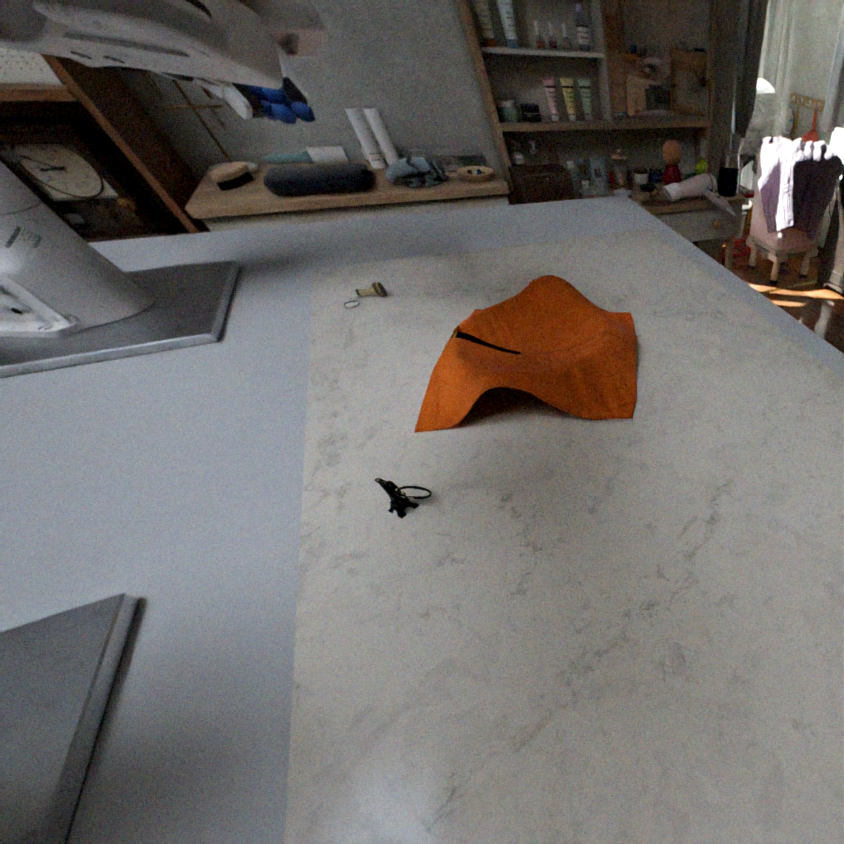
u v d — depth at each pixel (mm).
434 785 302
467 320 644
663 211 1679
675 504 488
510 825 290
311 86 1288
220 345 639
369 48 1295
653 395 624
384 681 345
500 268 880
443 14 1322
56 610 366
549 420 572
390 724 325
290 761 306
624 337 667
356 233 956
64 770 284
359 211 1232
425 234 978
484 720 331
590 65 1570
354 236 944
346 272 824
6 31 222
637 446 549
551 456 527
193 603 378
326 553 418
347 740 317
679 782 312
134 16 216
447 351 590
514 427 558
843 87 2243
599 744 325
